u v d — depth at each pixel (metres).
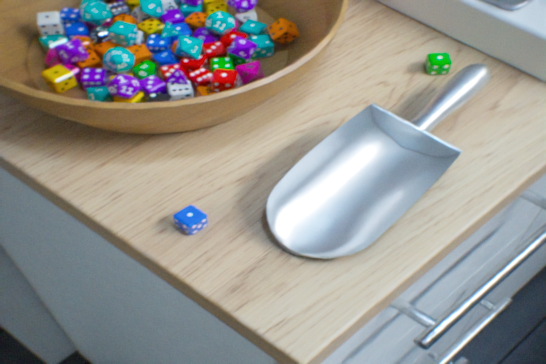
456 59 0.615
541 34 0.567
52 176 0.534
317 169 0.514
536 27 0.571
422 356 0.988
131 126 0.510
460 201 0.521
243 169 0.539
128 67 0.569
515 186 0.530
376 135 0.544
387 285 0.477
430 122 0.534
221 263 0.487
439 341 1.009
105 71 0.577
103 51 0.588
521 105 0.581
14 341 1.383
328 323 0.460
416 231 0.504
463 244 0.615
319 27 0.576
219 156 0.547
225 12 0.620
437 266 0.601
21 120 0.569
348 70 0.607
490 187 0.529
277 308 0.466
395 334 0.694
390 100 0.585
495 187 0.529
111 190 0.526
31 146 0.552
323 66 0.610
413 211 0.515
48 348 1.286
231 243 0.497
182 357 0.736
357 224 0.502
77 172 0.537
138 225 0.507
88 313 0.930
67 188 0.527
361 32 0.637
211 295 0.472
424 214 0.513
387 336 0.669
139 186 0.528
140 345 0.852
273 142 0.556
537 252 1.103
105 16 0.598
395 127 0.535
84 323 1.024
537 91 0.591
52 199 0.544
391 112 0.528
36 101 0.492
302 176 0.506
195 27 0.614
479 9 0.589
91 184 0.530
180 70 0.565
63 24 0.619
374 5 0.660
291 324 0.459
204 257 0.490
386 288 0.476
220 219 0.510
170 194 0.524
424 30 0.638
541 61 0.584
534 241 0.596
